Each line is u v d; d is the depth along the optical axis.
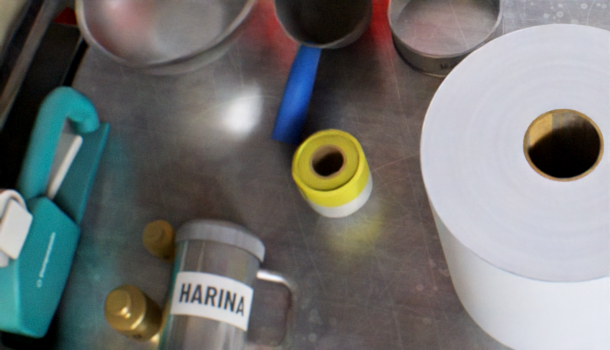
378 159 0.774
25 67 0.839
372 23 0.844
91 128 0.757
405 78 0.815
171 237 0.702
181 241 0.667
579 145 0.624
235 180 0.761
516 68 0.607
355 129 0.788
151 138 0.779
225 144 0.778
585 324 0.613
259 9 0.850
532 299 0.567
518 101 0.594
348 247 0.734
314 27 0.828
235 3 0.841
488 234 0.548
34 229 0.653
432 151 0.575
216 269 0.652
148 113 0.792
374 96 0.805
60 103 0.704
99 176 0.758
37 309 0.658
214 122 0.789
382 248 0.734
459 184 0.564
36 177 0.673
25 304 0.640
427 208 0.753
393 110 0.799
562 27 0.623
